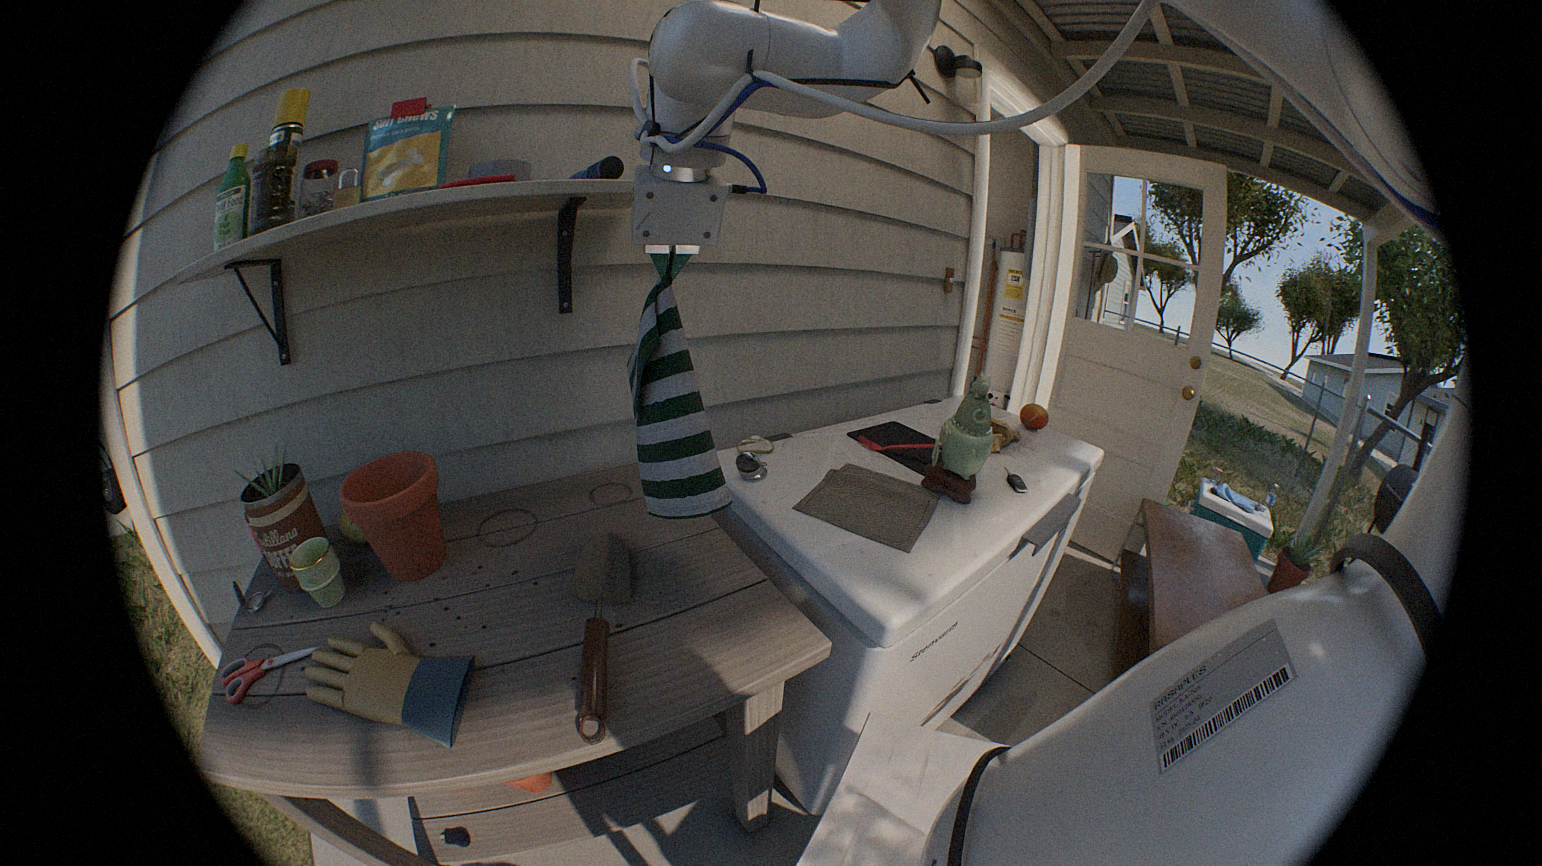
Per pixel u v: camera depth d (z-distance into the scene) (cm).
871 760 33.9
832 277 99.2
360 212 28.4
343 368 44.2
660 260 37.8
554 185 42.8
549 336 66.6
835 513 63.6
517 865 46.3
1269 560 141.0
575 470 77.6
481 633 37.2
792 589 59.3
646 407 42.9
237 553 29.7
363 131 32.8
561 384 71.1
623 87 56.7
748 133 74.2
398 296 48.1
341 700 19.4
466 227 51.6
